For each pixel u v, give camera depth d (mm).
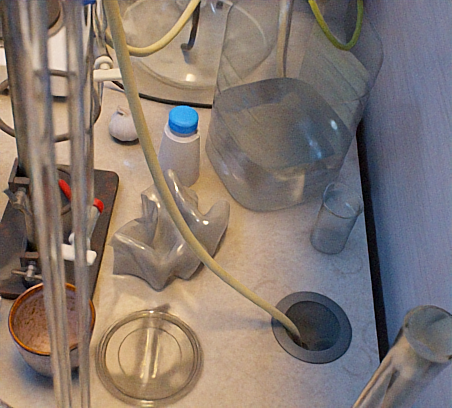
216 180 936
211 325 783
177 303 796
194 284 817
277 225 898
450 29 786
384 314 881
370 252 982
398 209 883
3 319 750
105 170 901
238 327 786
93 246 817
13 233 813
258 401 729
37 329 719
